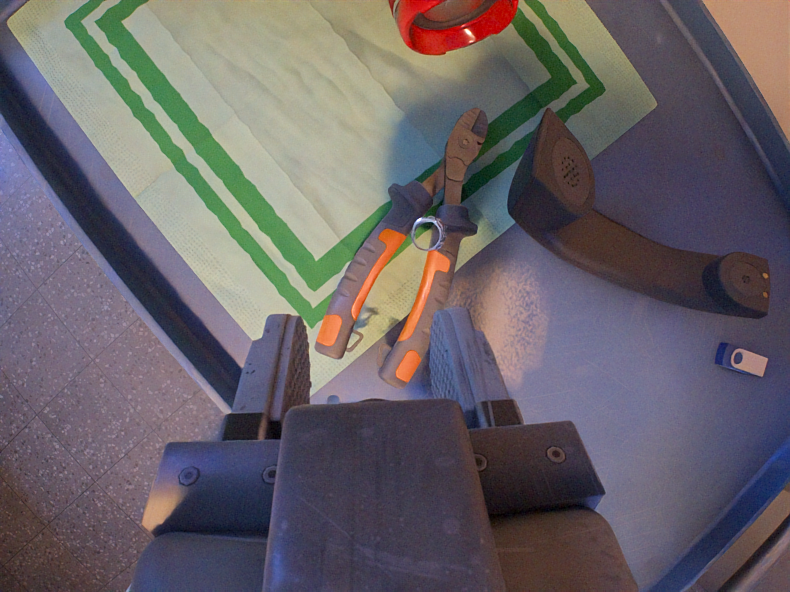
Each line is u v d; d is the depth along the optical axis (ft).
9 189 3.133
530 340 0.966
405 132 0.893
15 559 3.295
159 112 0.824
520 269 0.953
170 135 0.830
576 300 0.976
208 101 0.836
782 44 0.969
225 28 0.830
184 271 0.856
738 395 1.062
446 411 0.230
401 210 0.835
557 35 0.930
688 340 1.026
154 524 0.236
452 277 0.863
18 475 3.272
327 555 0.167
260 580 0.213
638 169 0.979
